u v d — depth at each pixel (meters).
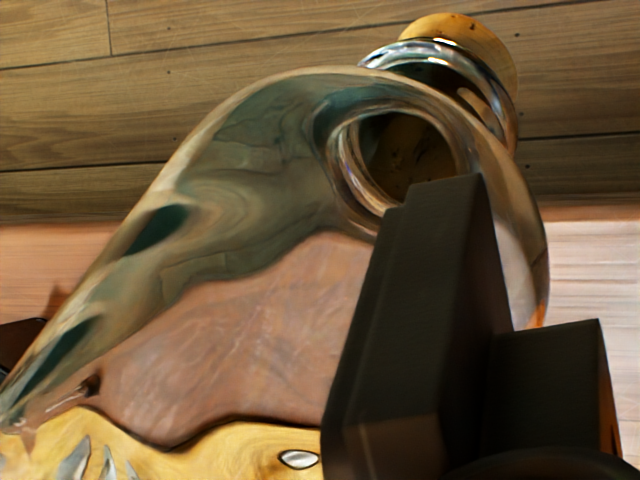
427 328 0.091
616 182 1.359
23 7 1.739
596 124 1.360
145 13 1.637
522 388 0.100
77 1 1.690
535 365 0.102
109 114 1.692
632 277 0.361
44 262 0.474
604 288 0.366
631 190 1.352
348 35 1.494
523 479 0.080
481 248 0.108
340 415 0.086
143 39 1.645
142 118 1.666
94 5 1.677
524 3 1.380
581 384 0.098
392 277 0.099
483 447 0.094
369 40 1.481
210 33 1.592
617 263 0.363
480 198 0.112
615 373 0.368
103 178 1.715
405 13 1.453
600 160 1.364
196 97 1.617
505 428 0.095
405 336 0.090
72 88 1.718
